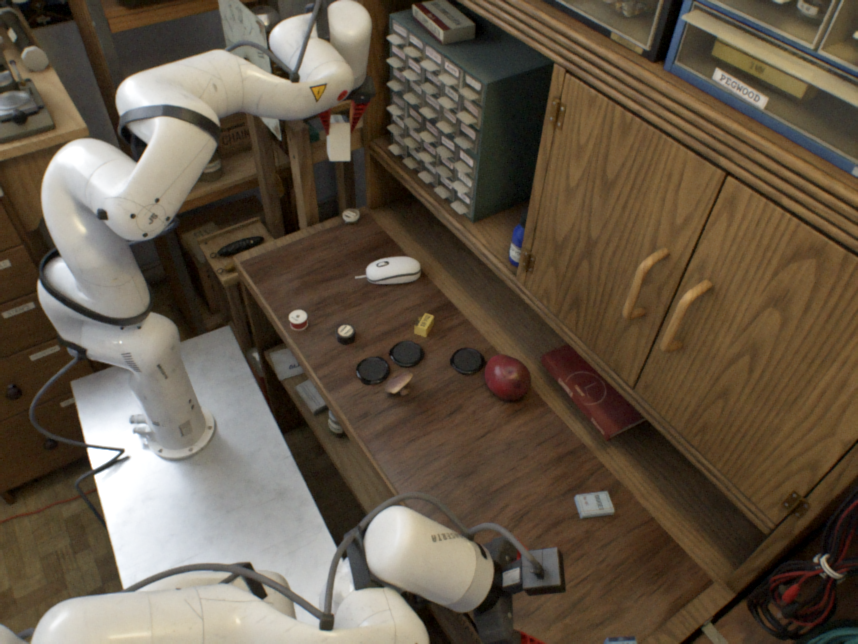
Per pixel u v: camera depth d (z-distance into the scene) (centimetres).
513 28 89.1
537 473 109.6
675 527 104.0
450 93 112.2
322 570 110.0
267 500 118.2
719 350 80.8
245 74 89.6
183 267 183.1
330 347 126.5
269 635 57.1
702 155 72.4
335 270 140.7
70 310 96.5
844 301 64.4
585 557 100.3
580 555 100.4
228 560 110.7
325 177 246.4
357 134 144.2
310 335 128.4
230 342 142.4
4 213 124.3
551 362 117.2
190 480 120.4
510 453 112.0
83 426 127.4
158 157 79.4
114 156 84.0
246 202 211.5
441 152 123.5
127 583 107.7
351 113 123.8
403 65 123.9
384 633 59.6
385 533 66.6
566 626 93.5
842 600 98.8
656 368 92.0
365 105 121.2
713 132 69.2
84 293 93.5
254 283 137.5
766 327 73.5
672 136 74.8
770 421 78.4
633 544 101.8
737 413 82.4
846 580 100.9
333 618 57.8
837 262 63.5
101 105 185.0
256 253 143.8
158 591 57.9
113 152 84.8
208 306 204.7
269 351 164.8
